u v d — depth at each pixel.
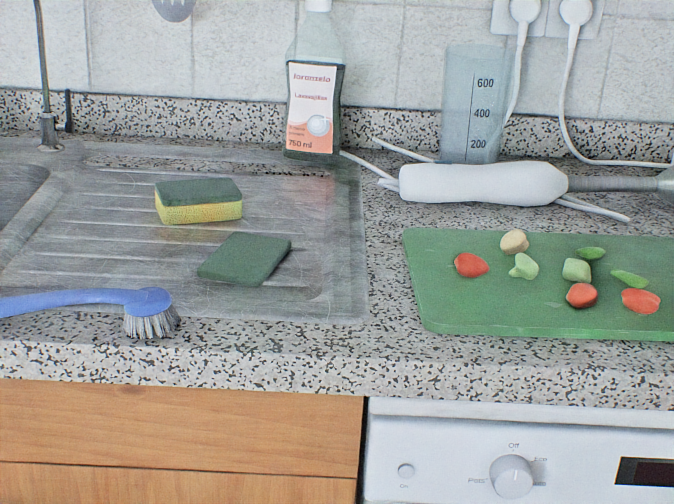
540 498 0.865
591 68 1.271
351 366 0.774
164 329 0.799
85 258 0.934
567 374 0.775
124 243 0.974
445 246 0.973
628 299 0.852
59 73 1.284
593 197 1.172
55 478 0.882
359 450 0.863
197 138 1.313
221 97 1.296
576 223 1.084
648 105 1.293
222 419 0.849
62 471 0.878
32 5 1.243
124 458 0.871
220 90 1.292
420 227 1.048
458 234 1.006
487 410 0.828
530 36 1.253
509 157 1.310
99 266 0.919
